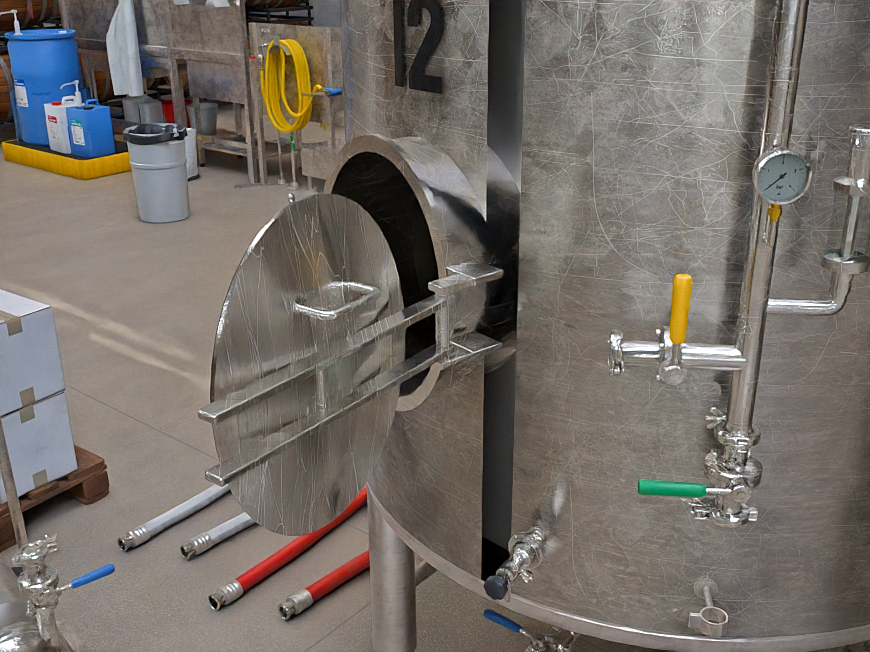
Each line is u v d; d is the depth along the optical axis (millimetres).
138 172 6472
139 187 6523
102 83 9864
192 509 3236
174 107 7943
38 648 2086
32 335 3010
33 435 3093
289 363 1178
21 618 2189
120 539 3048
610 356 1335
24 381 3023
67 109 7788
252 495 1202
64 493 3384
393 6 1537
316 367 1172
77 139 7834
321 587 2820
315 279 1189
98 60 8646
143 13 7897
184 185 6618
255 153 7519
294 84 7049
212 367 1108
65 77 8164
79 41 8542
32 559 2013
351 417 1305
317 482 1288
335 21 12299
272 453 1140
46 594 2013
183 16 7584
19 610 2190
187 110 8482
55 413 3138
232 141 7603
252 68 7229
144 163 6420
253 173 7552
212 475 1087
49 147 8246
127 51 7960
